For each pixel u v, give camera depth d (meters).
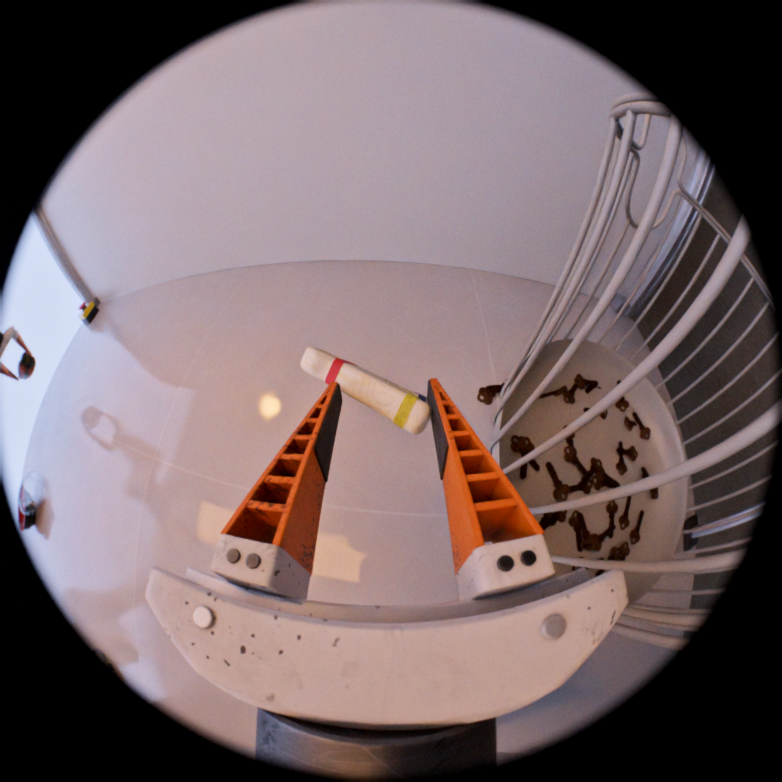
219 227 0.389
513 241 0.393
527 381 0.305
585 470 0.245
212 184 0.300
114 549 0.170
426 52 0.120
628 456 0.253
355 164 0.302
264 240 0.430
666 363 0.469
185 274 0.488
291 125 0.231
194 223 0.368
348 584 0.202
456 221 0.380
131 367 0.344
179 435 0.279
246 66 0.110
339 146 0.273
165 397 0.310
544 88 0.127
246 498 0.067
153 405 0.302
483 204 0.342
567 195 0.280
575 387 0.308
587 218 0.097
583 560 0.084
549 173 0.258
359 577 0.207
